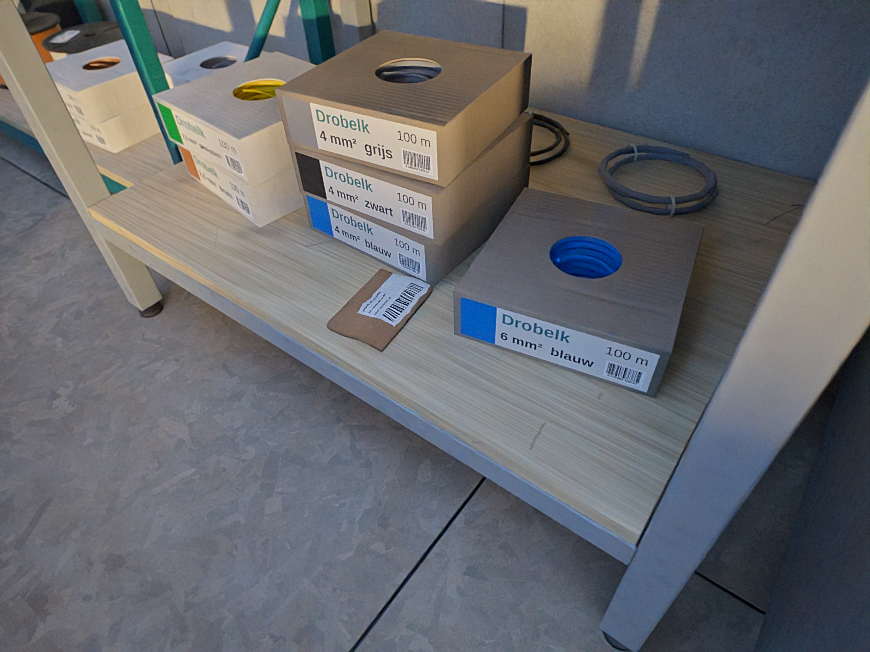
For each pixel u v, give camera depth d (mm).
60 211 1185
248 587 621
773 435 291
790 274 237
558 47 886
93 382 842
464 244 649
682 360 544
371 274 653
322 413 787
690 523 374
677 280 534
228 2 1296
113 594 621
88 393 827
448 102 541
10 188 1260
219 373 846
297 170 644
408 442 748
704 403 507
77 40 1256
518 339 540
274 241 706
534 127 904
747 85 758
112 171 1058
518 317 521
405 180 561
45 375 856
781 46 711
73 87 1033
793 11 683
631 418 498
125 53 1154
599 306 512
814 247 225
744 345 270
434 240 584
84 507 697
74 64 1118
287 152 694
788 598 481
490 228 685
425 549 644
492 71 593
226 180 727
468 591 610
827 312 237
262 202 712
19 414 804
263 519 677
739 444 308
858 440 510
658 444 478
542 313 508
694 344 558
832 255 222
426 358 557
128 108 1097
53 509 696
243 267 671
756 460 308
